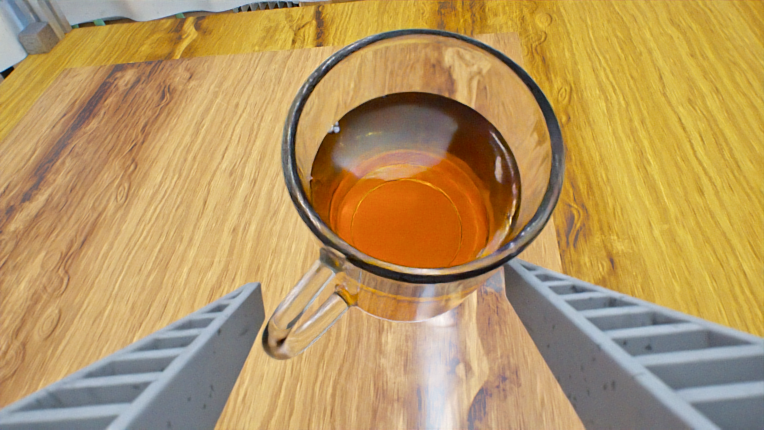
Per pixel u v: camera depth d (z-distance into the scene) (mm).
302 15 830
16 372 446
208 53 787
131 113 698
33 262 533
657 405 69
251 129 638
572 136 560
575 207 493
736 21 667
